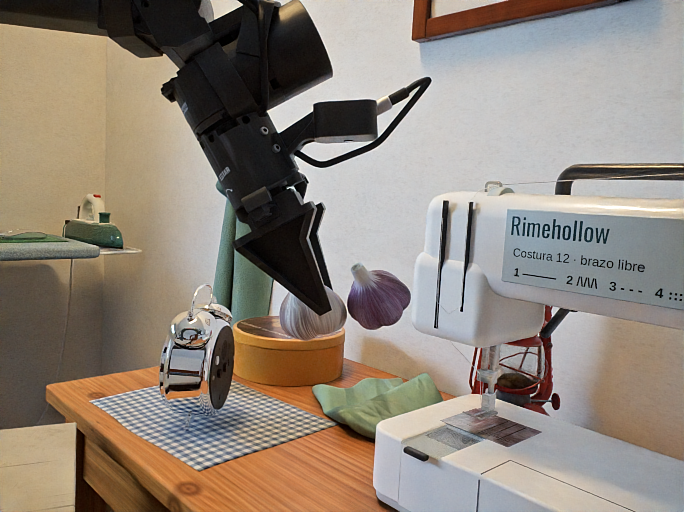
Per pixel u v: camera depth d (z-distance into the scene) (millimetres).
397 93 445
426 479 512
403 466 531
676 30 673
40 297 1791
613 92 724
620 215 421
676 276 396
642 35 699
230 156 429
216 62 421
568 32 764
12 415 1775
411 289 965
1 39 1654
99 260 1896
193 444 666
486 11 826
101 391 822
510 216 484
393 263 993
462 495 485
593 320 748
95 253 1465
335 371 927
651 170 485
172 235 1563
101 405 768
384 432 548
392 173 990
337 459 649
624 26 714
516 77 819
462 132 885
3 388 1750
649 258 407
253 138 429
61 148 1786
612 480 477
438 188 920
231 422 734
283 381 882
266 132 432
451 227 529
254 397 827
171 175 1559
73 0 416
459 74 887
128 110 1742
